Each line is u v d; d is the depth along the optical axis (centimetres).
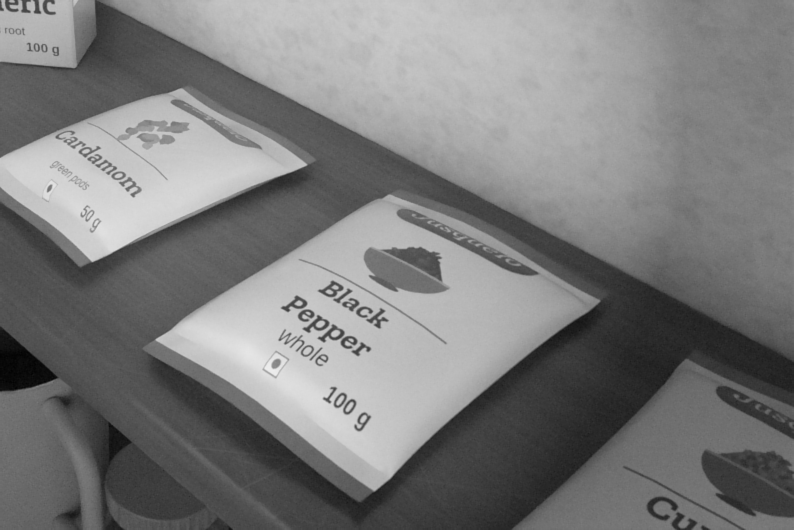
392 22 47.3
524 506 33.3
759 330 38.3
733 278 38.5
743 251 37.9
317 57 51.5
